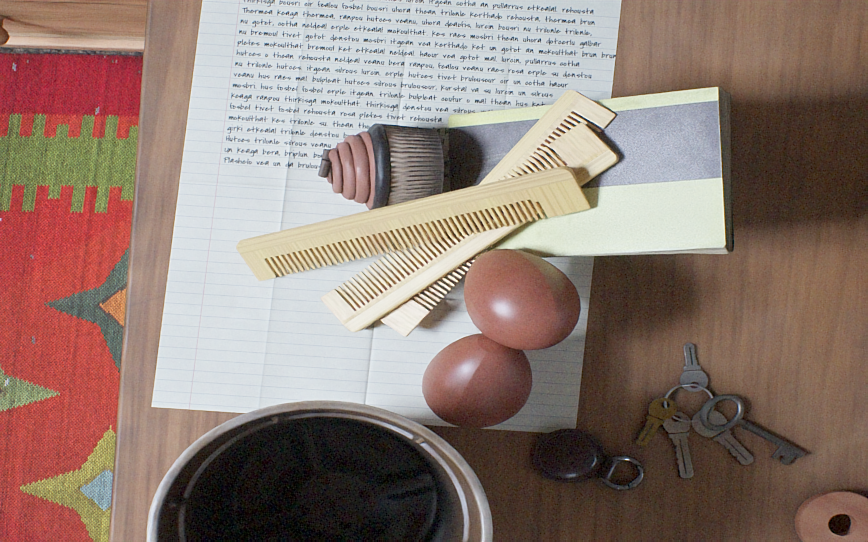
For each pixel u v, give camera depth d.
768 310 1.001
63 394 1.729
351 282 1.001
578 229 0.946
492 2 1.014
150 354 0.998
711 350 1.000
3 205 1.743
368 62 1.011
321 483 0.993
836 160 1.008
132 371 0.997
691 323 1.001
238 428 0.849
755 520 0.992
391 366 0.998
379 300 0.983
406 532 0.989
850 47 1.013
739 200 1.006
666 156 0.921
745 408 0.997
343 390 0.997
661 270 1.003
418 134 0.960
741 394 0.998
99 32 1.647
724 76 1.012
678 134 0.918
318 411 0.866
